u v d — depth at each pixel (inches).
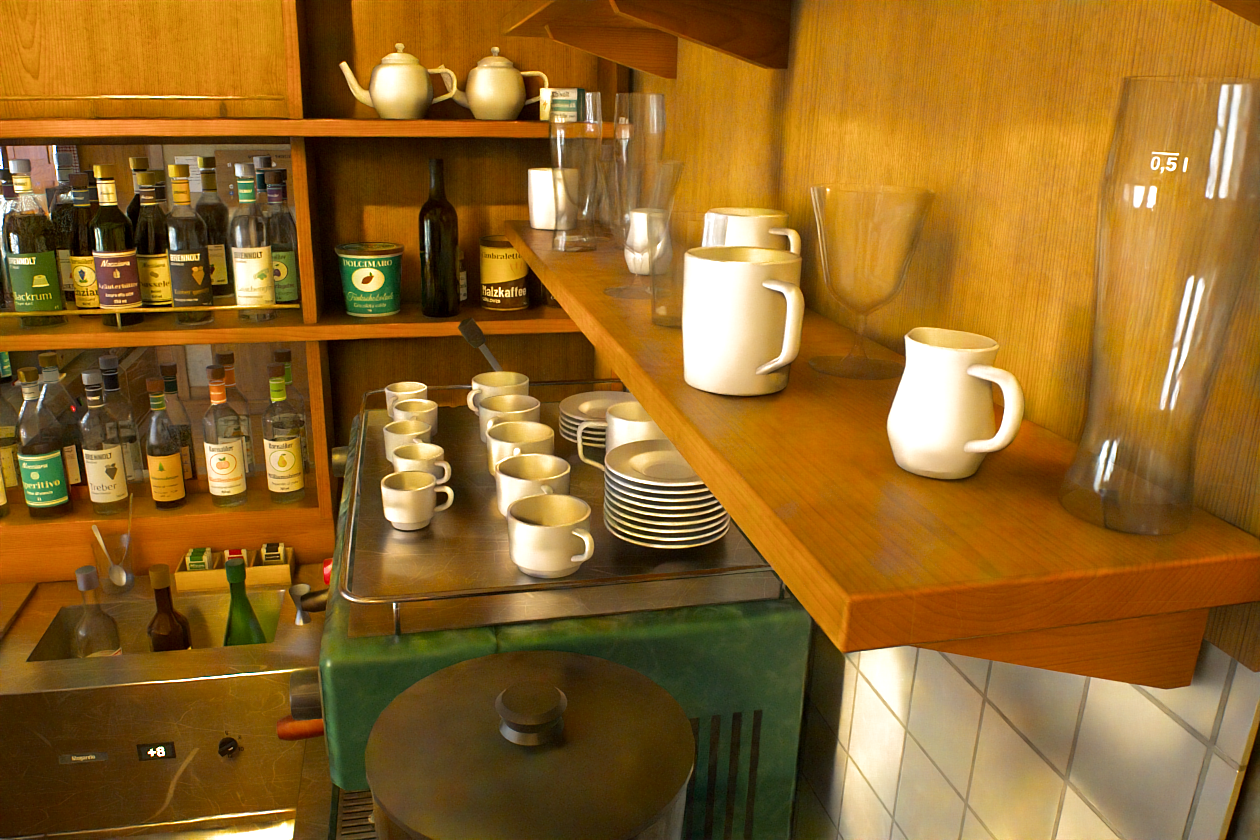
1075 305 23.46
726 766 37.72
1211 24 18.83
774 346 26.38
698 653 35.77
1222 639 19.40
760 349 26.23
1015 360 25.98
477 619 35.04
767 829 39.22
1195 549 17.74
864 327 34.65
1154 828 21.86
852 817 38.17
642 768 21.84
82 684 61.50
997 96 26.09
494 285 75.44
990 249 26.84
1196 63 19.29
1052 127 23.91
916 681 32.71
